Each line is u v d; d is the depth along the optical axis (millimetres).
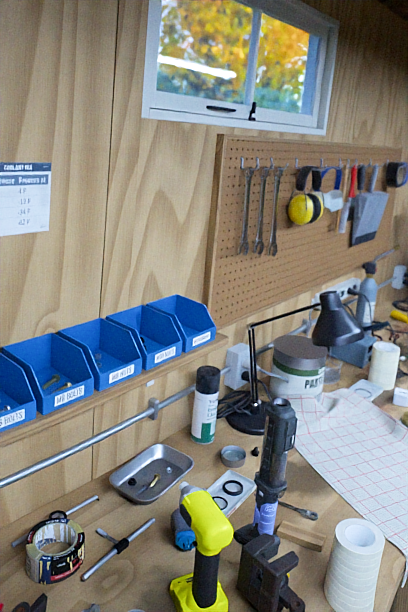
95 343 1058
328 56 1746
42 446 1004
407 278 2920
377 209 2130
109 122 1013
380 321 2340
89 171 993
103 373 911
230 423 1408
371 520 1061
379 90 2119
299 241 1710
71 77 927
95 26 951
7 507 950
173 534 971
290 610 793
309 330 1805
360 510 1093
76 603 810
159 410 1289
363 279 2337
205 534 756
